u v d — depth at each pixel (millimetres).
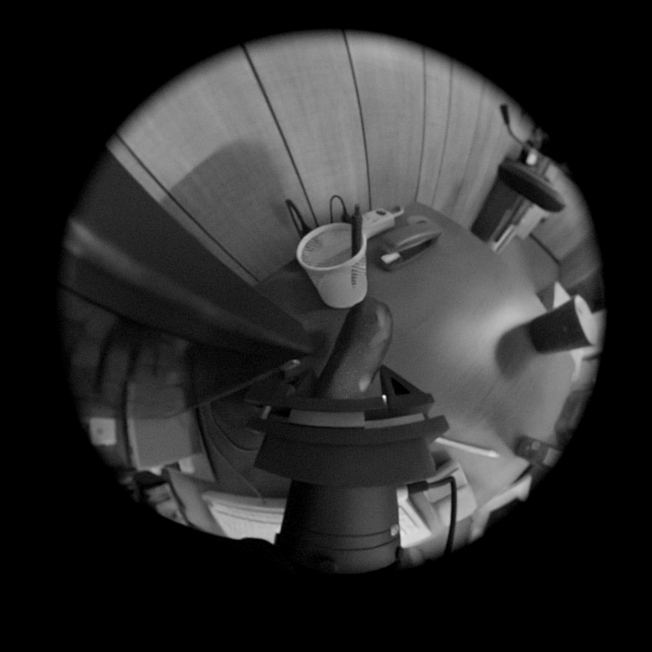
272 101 72
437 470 71
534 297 108
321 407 60
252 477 111
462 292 170
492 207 524
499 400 86
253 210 221
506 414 71
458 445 80
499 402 84
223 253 254
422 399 69
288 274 276
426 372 143
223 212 190
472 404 102
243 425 153
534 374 69
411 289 197
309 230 212
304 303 234
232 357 56
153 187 76
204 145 83
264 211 234
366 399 60
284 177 196
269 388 74
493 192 444
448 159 241
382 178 270
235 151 118
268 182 191
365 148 193
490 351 120
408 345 165
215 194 157
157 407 58
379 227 248
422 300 185
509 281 143
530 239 705
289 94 69
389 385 88
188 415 159
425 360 150
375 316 103
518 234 756
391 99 92
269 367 93
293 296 247
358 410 56
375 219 242
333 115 119
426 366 146
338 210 311
